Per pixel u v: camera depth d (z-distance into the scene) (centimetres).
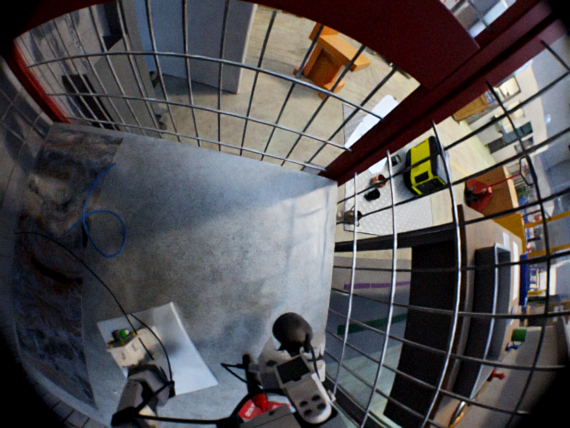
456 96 15.3
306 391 8.8
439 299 29.6
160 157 30.8
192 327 24.4
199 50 88.7
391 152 29.7
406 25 10.5
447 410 12.8
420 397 20.0
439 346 24.1
